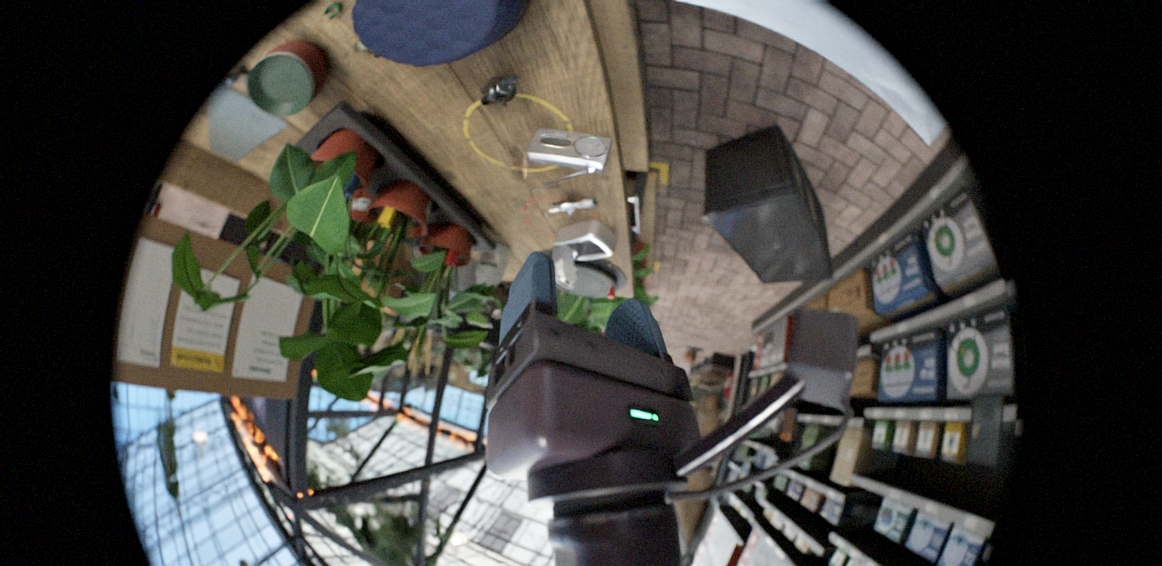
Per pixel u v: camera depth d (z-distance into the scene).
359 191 0.348
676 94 0.648
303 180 0.186
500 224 0.642
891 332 0.686
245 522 2.513
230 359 0.396
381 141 0.272
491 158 0.389
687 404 0.137
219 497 2.428
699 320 3.304
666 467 0.094
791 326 1.902
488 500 11.302
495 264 0.758
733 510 2.575
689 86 0.587
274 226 0.422
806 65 0.227
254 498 3.164
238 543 1.984
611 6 0.224
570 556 0.092
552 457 0.089
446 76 0.198
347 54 0.096
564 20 0.117
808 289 1.503
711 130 0.771
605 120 0.273
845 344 0.055
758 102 0.519
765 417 0.076
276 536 2.785
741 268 1.807
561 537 0.094
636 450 0.100
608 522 0.088
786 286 1.757
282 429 0.847
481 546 8.755
